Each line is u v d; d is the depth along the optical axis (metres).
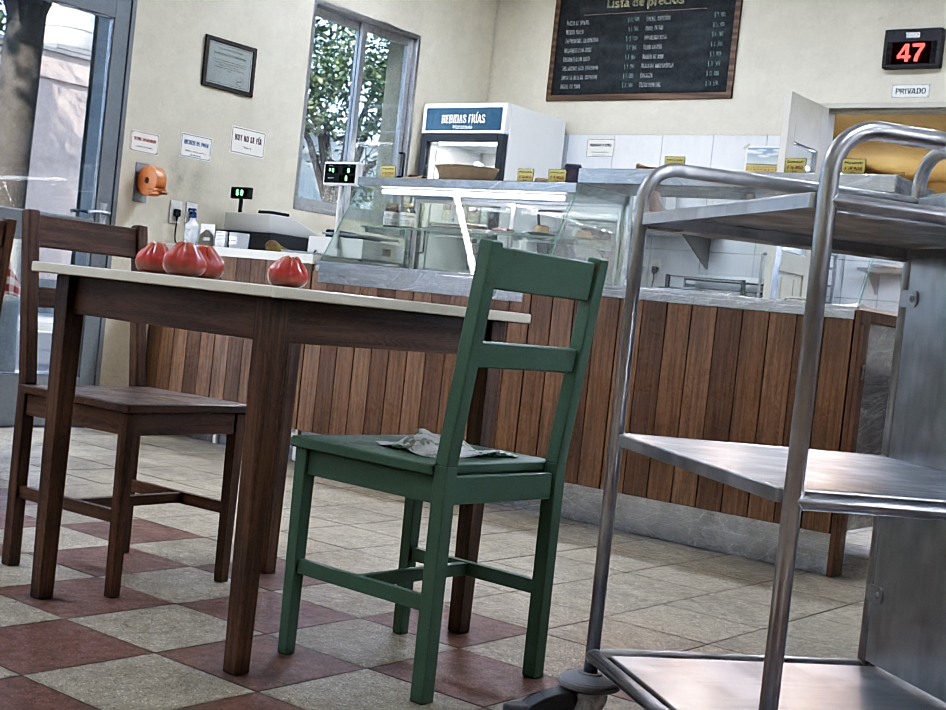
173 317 2.718
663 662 2.136
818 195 1.557
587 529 4.829
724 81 7.446
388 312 2.773
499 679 2.712
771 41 7.288
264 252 6.058
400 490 2.545
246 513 2.529
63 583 3.135
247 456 2.533
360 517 4.555
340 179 6.245
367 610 3.196
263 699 2.411
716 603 3.727
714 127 7.480
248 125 6.929
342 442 2.688
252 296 2.567
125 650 2.632
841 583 4.267
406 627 3.002
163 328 6.474
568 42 8.106
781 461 1.938
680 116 7.617
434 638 2.484
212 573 3.419
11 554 3.251
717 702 1.935
